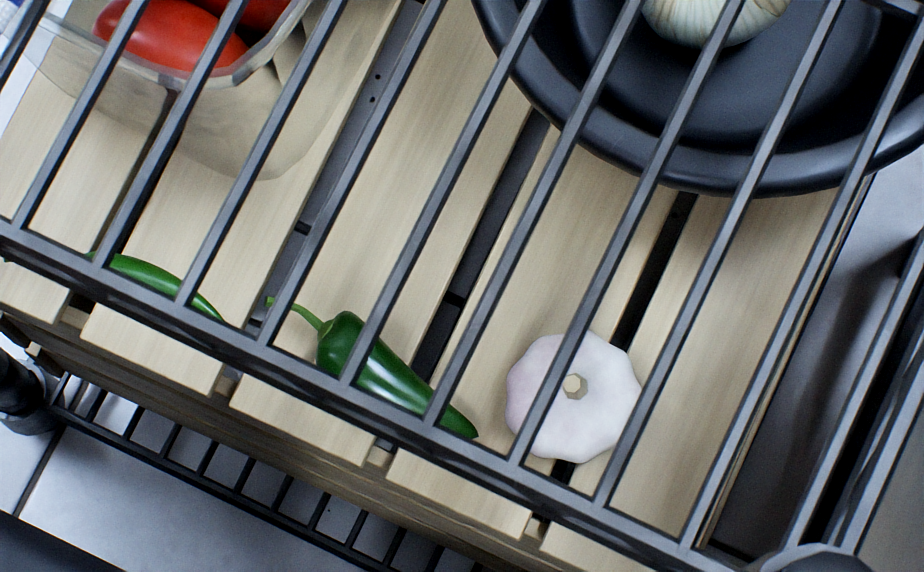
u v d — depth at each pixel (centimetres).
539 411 49.7
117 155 88.0
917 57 51.4
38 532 70.5
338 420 85.5
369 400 49.8
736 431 49.5
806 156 78.2
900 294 50.1
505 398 85.6
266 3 85.2
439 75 88.5
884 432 49.7
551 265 86.7
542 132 123.7
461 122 88.1
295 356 50.2
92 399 120.8
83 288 53.3
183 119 51.4
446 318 121.5
